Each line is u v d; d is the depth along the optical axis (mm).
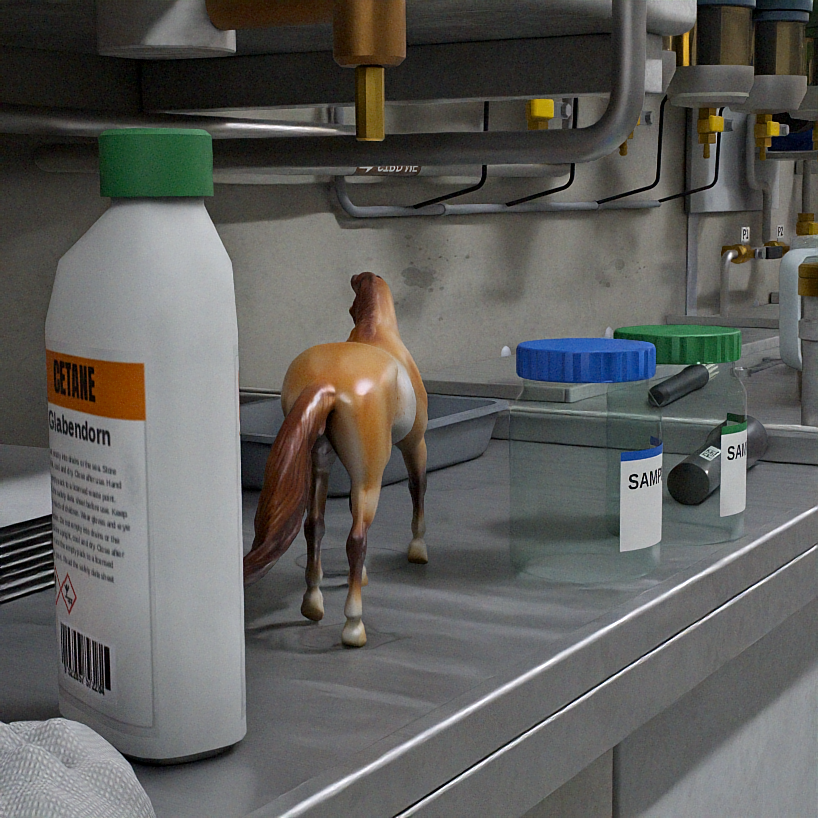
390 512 973
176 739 539
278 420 1196
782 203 2738
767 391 1536
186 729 540
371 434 679
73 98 1236
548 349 787
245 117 1425
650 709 677
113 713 546
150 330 519
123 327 521
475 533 912
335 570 825
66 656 574
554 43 1105
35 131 1099
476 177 1799
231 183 1413
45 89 1210
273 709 604
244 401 1378
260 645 690
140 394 522
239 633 551
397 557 853
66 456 559
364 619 730
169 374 522
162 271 518
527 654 673
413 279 1694
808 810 1019
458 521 945
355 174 1512
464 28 1048
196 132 527
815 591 877
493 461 1154
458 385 1517
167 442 525
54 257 1229
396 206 1630
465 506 990
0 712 604
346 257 1580
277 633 708
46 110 1104
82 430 545
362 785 479
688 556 851
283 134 1341
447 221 1749
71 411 552
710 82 1873
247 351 1449
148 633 533
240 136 1293
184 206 528
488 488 1050
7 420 1197
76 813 441
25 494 818
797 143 2509
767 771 941
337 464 1005
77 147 1119
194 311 525
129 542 531
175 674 536
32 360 1216
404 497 1021
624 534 789
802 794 1006
